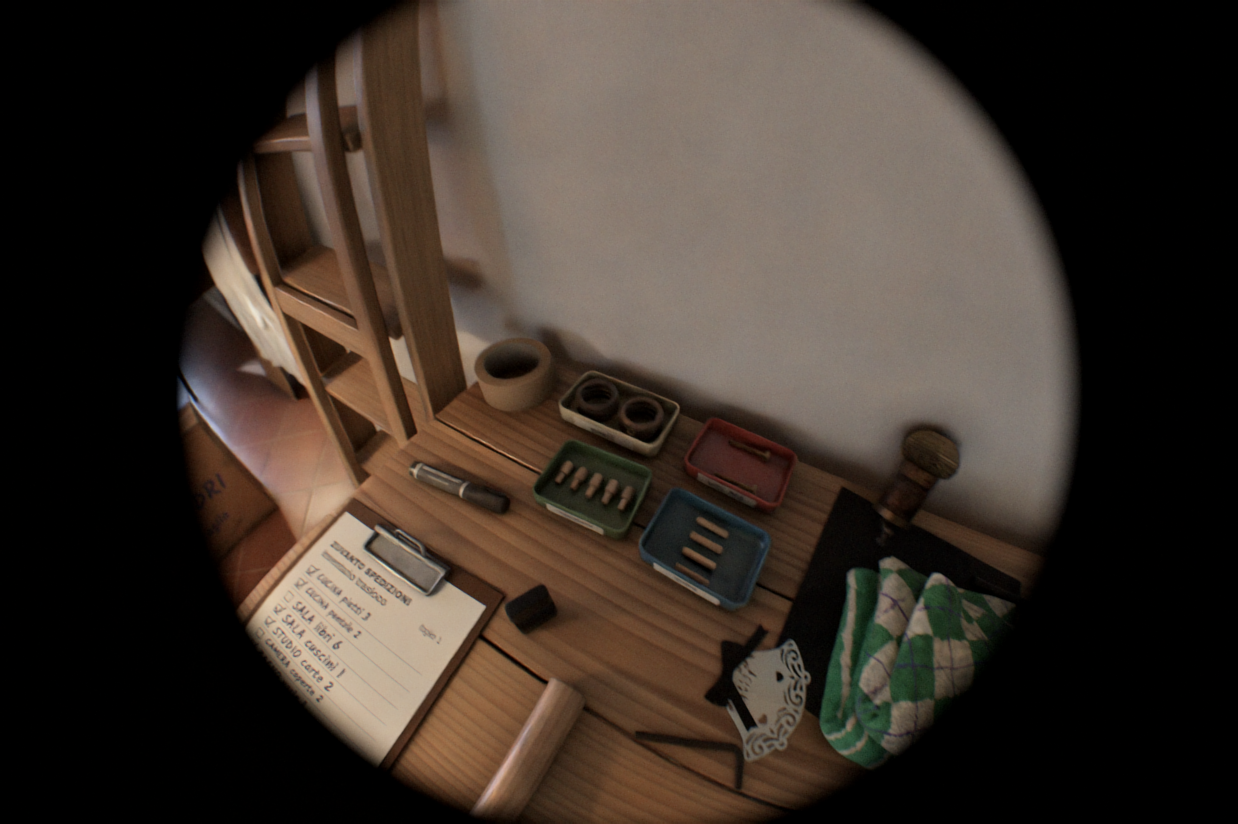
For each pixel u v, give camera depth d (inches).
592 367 24.55
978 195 10.21
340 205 14.70
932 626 10.78
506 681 12.33
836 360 16.21
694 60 11.82
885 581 12.96
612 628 13.67
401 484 17.75
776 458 18.77
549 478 17.81
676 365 20.92
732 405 20.75
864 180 11.71
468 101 16.71
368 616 13.42
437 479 17.17
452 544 15.79
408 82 14.05
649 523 15.62
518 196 18.94
